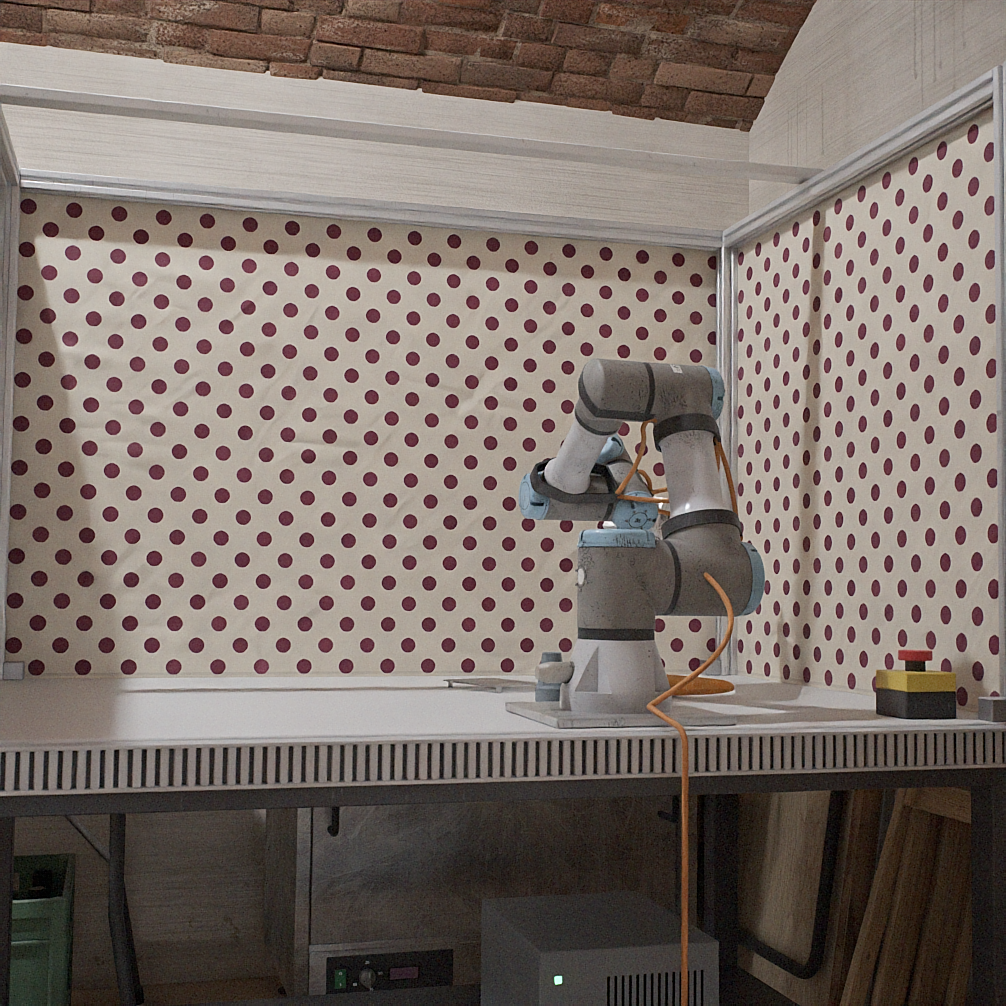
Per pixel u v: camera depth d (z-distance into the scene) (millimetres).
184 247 2147
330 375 2199
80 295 2100
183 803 1303
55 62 2949
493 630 2249
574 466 1718
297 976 2432
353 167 3128
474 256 2277
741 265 2362
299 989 2432
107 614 2085
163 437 2122
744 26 3144
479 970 2533
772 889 2687
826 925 2448
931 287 1788
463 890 2541
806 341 2122
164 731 1345
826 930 2449
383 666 2196
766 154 3334
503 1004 1848
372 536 2203
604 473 1814
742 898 2798
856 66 2934
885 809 2367
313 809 2469
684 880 1364
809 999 2489
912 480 1819
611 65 3208
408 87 3172
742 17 3131
